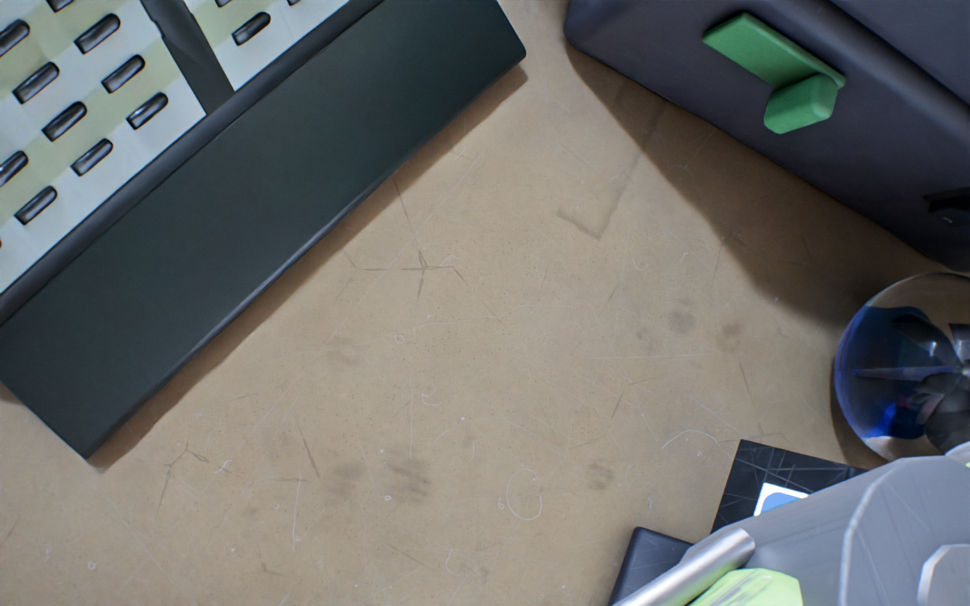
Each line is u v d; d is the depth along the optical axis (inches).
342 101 10.31
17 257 8.39
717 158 13.15
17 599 9.30
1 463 9.37
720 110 12.17
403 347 11.20
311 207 10.34
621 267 12.42
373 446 10.98
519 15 12.11
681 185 12.88
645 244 12.58
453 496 11.31
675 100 12.38
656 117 12.80
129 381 9.48
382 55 10.48
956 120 10.18
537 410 11.81
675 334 12.67
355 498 10.85
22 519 9.41
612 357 12.27
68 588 9.53
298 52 9.81
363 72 10.39
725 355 12.97
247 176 9.84
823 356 13.66
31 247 8.46
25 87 7.53
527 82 12.08
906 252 14.51
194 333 9.82
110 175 8.78
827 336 13.72
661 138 12.81
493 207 11.78
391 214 11.26
